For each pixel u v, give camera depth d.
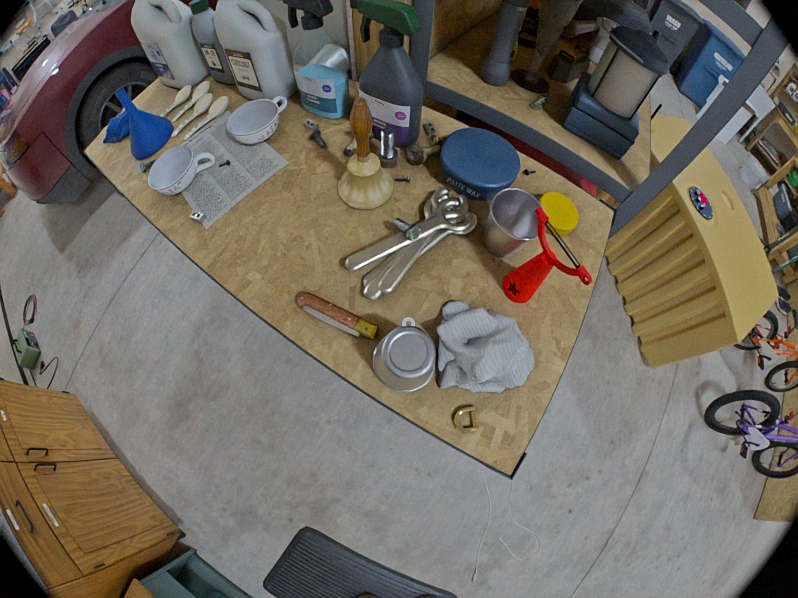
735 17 0.109
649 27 0.565
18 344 1.025
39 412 0.669
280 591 0.870
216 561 0.900
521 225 0.411
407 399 0.356
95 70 0.926
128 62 1.168
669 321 1.049
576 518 1.002
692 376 1.208
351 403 1.191
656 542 0.892
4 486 0.268
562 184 0.472
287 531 0.991
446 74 0.523
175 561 0.747
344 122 0.507
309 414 1.170
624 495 1.020
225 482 1.047
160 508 0.963
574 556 0.929
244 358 1.238
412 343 0.304
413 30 0.300
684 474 1.018
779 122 1.399
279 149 0.484
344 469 1.098
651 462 1.066
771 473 0.776
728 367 1.212
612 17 0.623
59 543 0.321
